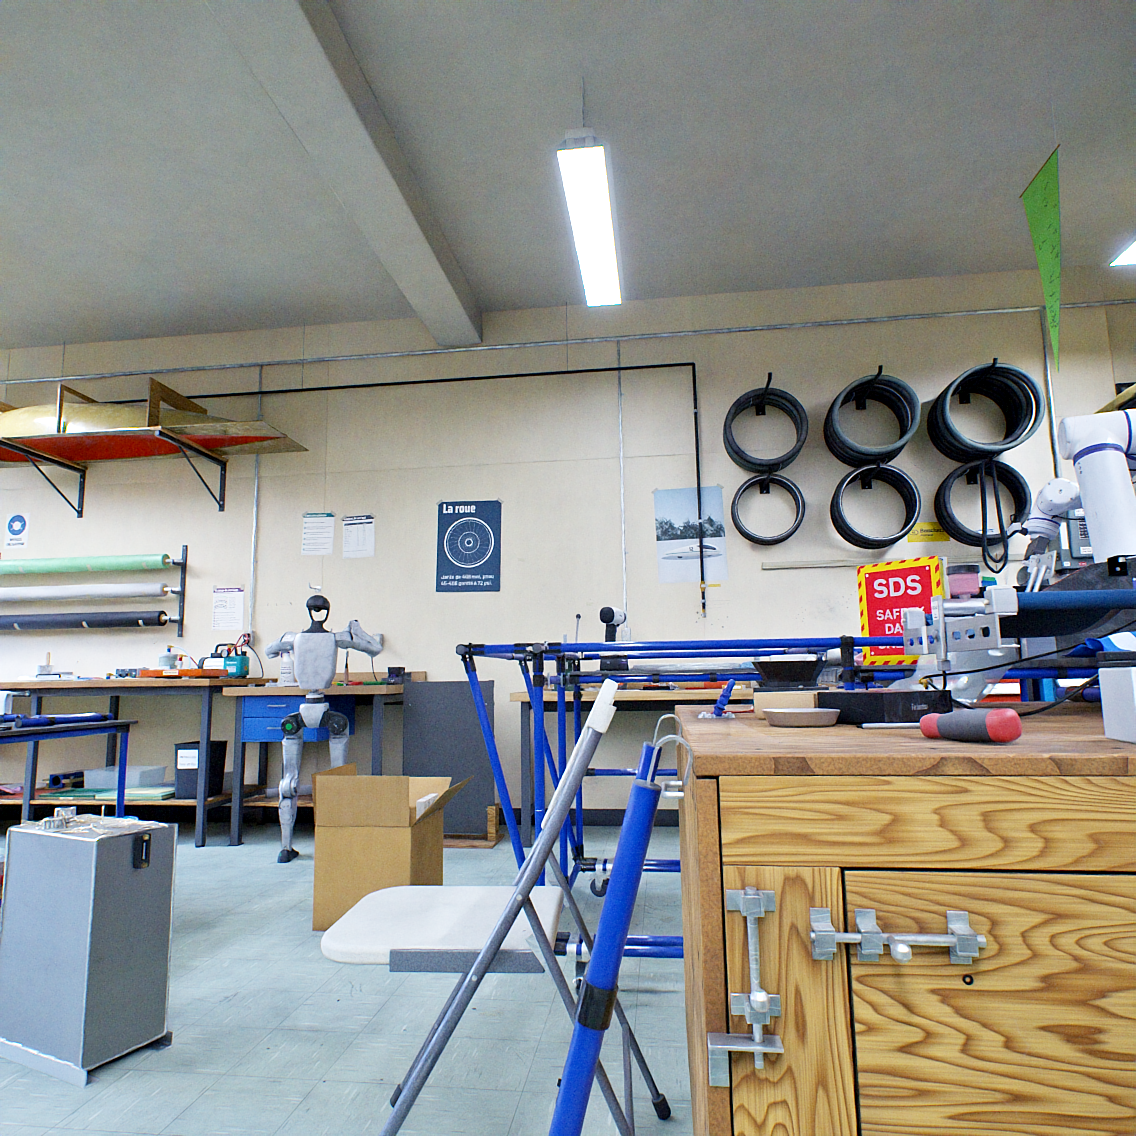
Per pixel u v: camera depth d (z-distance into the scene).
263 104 3.226
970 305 4.665
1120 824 0.613
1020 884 0.617
